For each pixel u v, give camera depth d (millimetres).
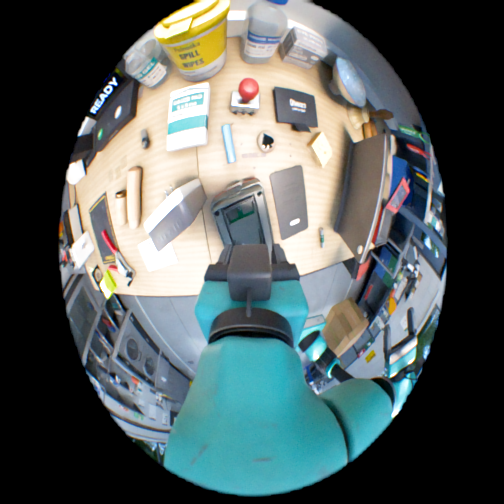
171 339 1796
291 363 53
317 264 392
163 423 970
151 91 112
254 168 249
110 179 151
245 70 152
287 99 180
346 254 414
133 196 175
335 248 384
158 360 1732
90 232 156
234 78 158
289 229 316
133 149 157
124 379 698
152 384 1183
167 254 279
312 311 2109
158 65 63
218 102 178
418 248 727
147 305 1387
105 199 160
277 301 90
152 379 1260
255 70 155
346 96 135
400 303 1124
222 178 245
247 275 82
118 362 621
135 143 153
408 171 235
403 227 1189
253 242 257
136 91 84
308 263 380
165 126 168
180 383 2252
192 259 301
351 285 2195
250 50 104
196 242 287
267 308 86
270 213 294
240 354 51
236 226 219
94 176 108
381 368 1156
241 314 73
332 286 1952
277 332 69
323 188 291
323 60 127
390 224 355
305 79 168
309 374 4098
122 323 1075
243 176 251
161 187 218
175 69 109
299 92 173
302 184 276
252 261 92
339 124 221
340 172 279
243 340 58
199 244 290
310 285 1766
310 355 633
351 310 2125
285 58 131
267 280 83
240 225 220
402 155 304
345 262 1435
